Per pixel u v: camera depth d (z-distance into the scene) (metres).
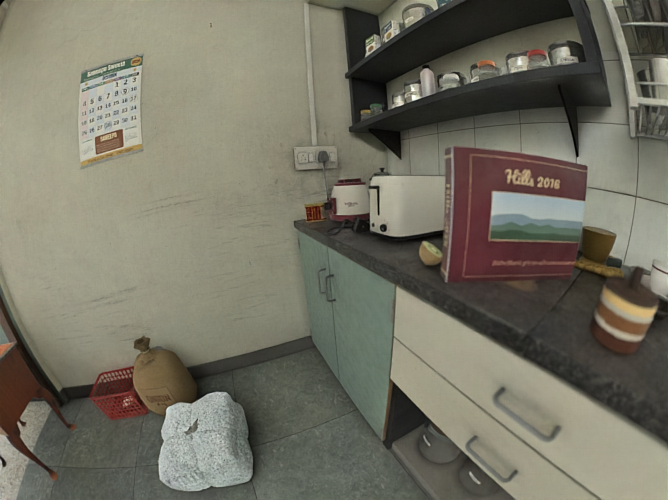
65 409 0.680
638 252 0.319
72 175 0.607
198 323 1.100
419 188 0.628
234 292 1.146
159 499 0.467
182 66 0.694
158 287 0.959
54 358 0.699
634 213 0.314
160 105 0.721
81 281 0.748
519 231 0.339
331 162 1.135
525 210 0.324
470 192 0.333
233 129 0.911
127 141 0.702
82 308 0.772
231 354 1.233
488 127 0.687
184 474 0.524
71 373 0.770
